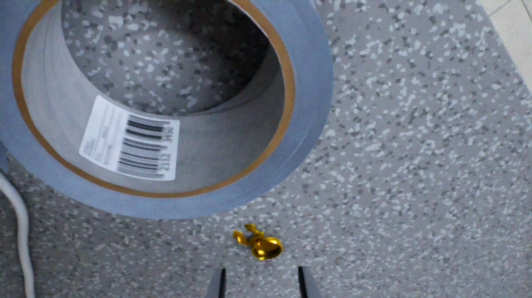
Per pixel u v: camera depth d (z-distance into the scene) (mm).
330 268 287
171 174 172
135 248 259
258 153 158
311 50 132
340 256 279
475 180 243
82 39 172
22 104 136
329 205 246
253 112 175
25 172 215
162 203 169
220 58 183
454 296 328
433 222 264
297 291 302
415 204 252
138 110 196
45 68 152
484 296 334
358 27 178
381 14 175
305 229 258
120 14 167
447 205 255
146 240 255
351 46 184
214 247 263
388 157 226
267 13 123
